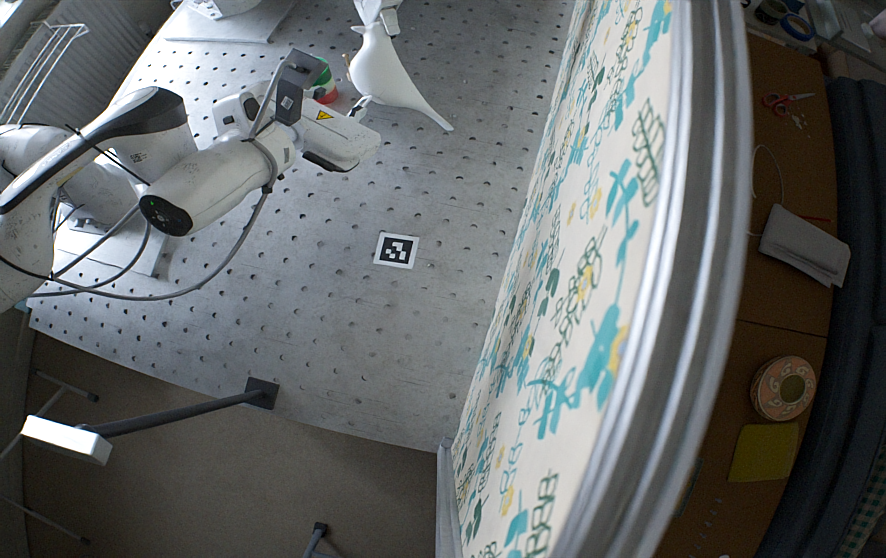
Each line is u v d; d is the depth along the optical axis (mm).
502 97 1023
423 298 937
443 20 1063
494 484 374
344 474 1524
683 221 142
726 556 796
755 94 1017
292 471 1519
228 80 1021
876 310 845
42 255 437
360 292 936
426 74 1030
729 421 870
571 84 715
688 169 145
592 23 632
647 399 132
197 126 997
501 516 307
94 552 1388
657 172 229
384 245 954
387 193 974
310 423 886
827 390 867
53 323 901
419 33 1053
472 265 952
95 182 780
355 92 1017
